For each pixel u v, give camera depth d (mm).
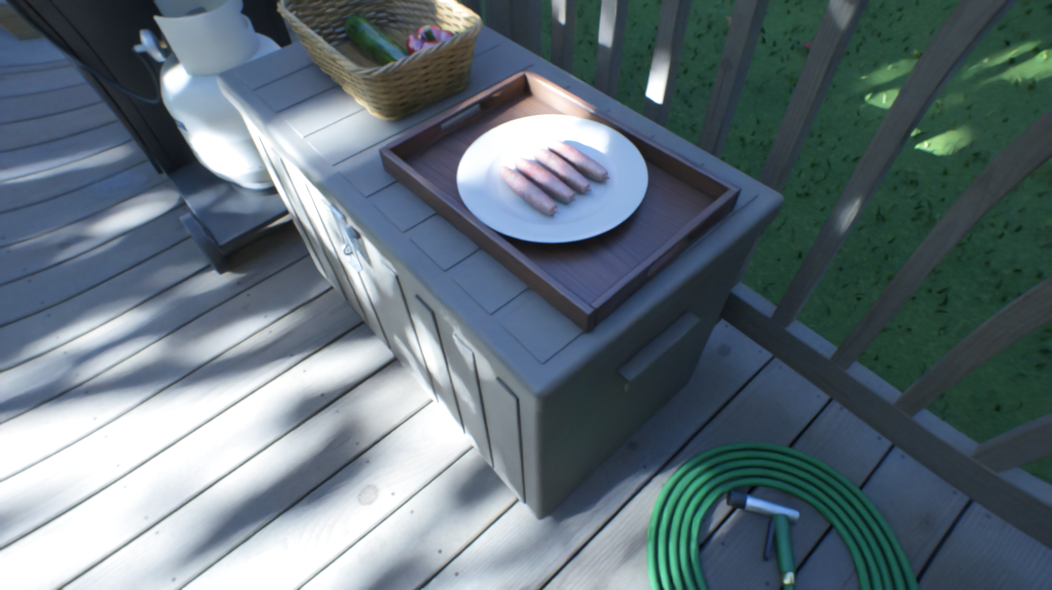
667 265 706
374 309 1136
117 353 1309
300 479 1117
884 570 974
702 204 762
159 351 1309
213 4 1250
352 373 1260
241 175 1346
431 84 894
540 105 911
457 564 1014
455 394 992
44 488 1121
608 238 729
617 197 751
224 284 1428
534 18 1206
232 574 1012
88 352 1313
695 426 1163
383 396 1223
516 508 1071
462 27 922
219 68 1187
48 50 2125
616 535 1038
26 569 1038
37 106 1916
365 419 1191
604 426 939
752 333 1169
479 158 803
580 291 677
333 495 1096
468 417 1018
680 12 888
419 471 1120
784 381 1221
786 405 1187
